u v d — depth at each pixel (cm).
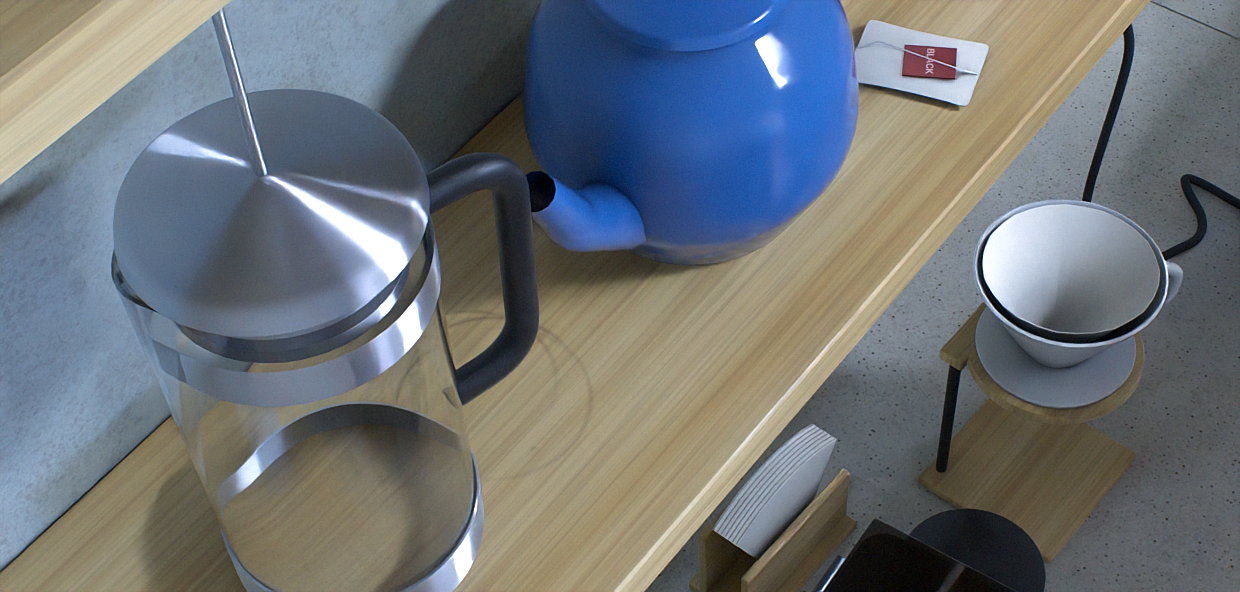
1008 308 124.9
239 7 73.7
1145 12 168.8
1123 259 125.1
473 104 90.2
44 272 71.7
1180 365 145.4
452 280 85.8
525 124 83.7
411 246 62.3
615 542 77.3
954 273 151.6
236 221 61.4
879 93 92.0
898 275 85.9
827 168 81.6
